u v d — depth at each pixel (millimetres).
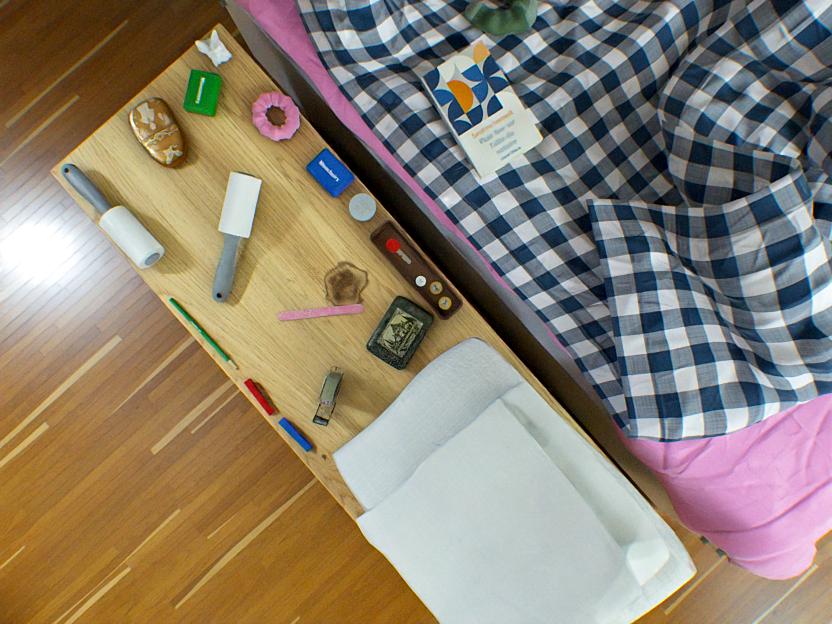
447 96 951
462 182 966
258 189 1058
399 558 930
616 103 965
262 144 1104
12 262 1545
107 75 1567
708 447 983
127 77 1567
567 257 969
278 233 1097
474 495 876
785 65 905
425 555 927
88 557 1513
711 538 1053
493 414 902
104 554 1513
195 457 1524
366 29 936
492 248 990
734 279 842
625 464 1416
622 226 922
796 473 985
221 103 1107
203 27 1573
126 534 1516
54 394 1531
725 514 1006
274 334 1089
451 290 1071
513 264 985
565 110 970
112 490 1520
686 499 1049
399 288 1093
